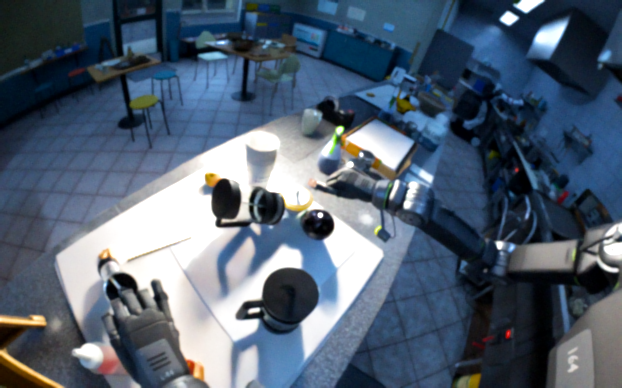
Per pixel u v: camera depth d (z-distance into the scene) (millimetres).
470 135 4095
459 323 1442
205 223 635
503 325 1004
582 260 197
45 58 1696
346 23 4922
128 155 1875
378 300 595
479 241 415
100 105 2359
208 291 506
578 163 1556
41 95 1994
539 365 566
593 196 1050
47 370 225
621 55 427
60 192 1372
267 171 692
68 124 1963
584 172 1414
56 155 1606
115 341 142
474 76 4952
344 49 5164
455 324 1433
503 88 4611
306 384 411
